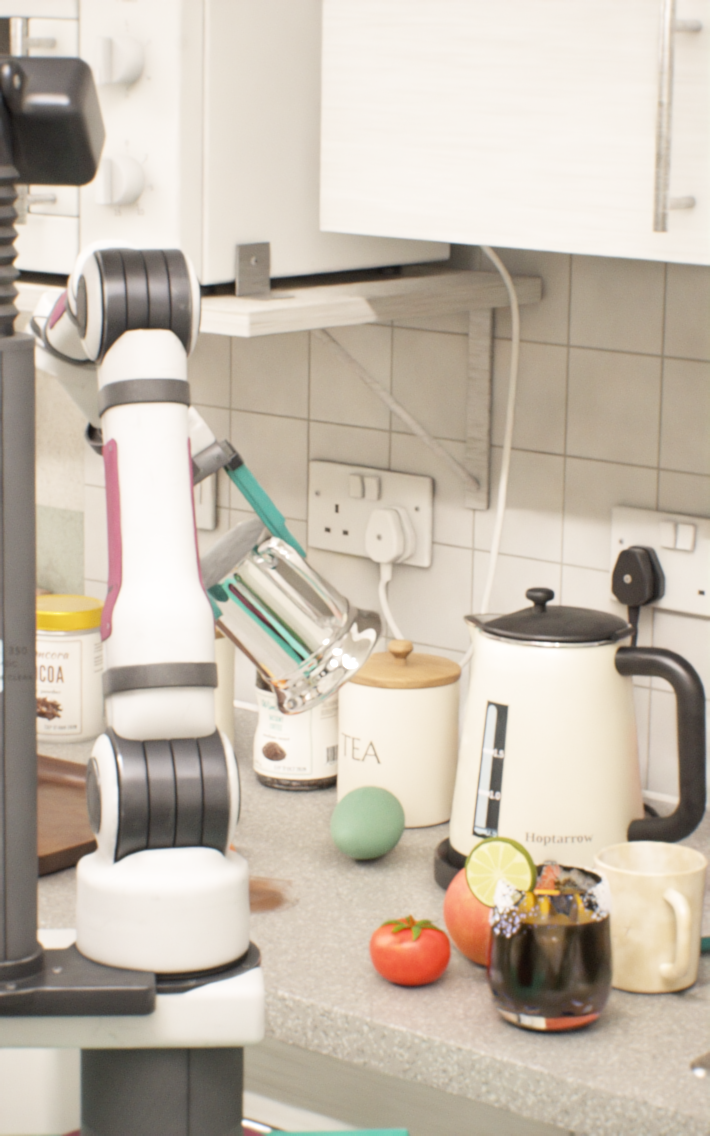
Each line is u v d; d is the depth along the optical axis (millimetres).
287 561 2219
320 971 2209
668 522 2618
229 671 2753
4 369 1700
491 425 2744
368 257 2603
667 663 2339
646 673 2353
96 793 1792
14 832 1755
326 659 2274
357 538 2854
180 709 1789
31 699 1751
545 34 2255
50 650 2825
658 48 2194
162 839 1788
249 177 2471
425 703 2560
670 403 2617
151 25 2402
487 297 2626
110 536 1824
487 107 2299
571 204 2262
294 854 2499
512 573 2753
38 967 1781
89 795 1817
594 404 2668
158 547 1800
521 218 2293
